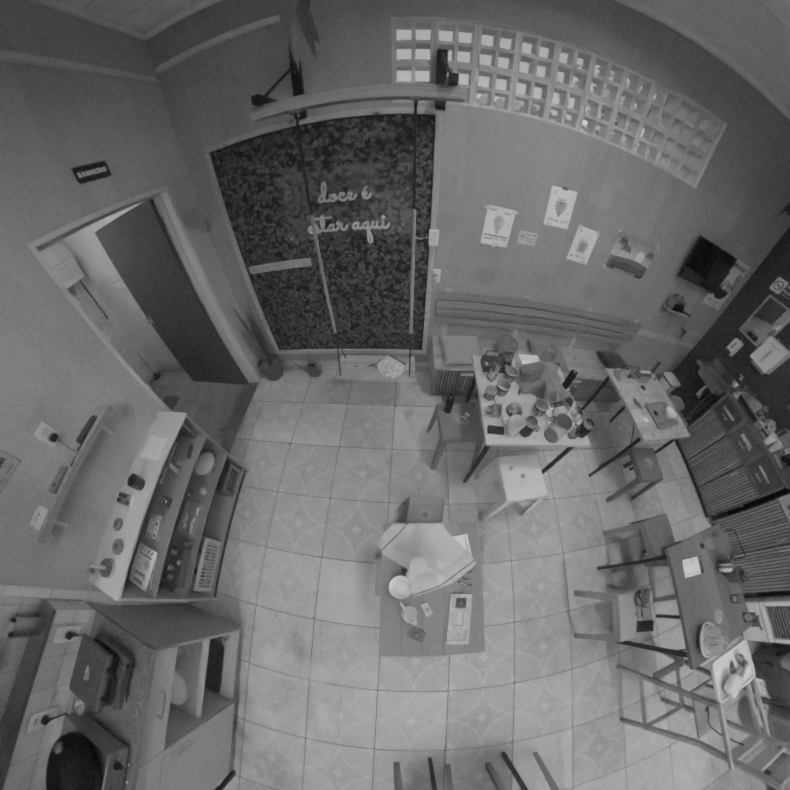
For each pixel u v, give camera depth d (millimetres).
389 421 2260
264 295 1958
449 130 962
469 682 1005
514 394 1478
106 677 297
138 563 843
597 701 747
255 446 2096
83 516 632
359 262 1749
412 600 1007
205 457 1564
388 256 1699
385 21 453
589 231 1323
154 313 1732
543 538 1587
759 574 690
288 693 928
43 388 485
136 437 1050
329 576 1478
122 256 1197
